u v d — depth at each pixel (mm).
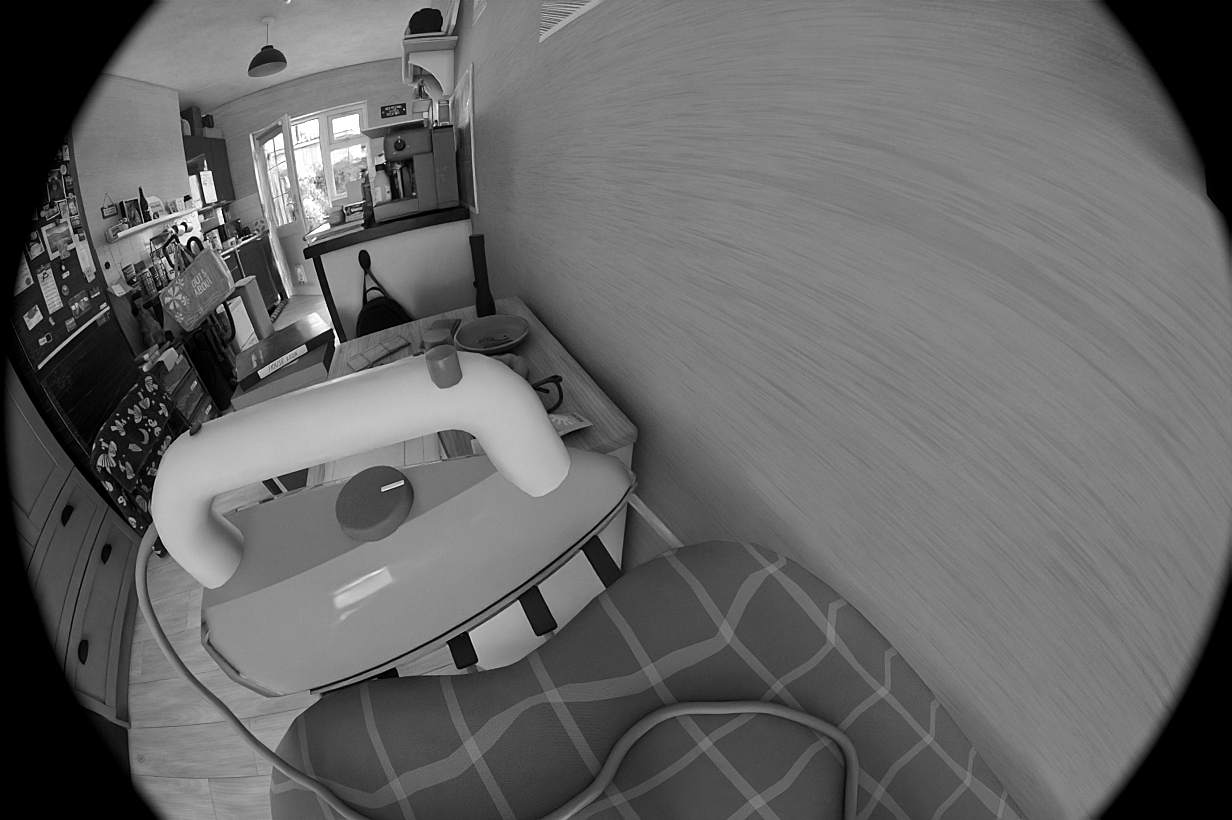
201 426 68
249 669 73
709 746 113
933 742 90
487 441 137
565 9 255
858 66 100
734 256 228
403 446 346
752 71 149
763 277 214
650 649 154
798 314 200
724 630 162
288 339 712
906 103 93
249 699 422
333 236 804
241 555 94
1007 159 67
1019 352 93
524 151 491
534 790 93
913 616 165
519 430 138
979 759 70
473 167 835
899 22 69
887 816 65
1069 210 53
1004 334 98
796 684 135
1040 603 86
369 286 981
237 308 1508
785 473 250
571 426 370
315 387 96
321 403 92
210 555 76
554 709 126
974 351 113
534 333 566
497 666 678
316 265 822
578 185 378
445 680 130
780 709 121
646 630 162
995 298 97
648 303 338
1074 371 70
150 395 615
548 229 497
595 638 158
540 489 164
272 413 83
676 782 100
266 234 2285
